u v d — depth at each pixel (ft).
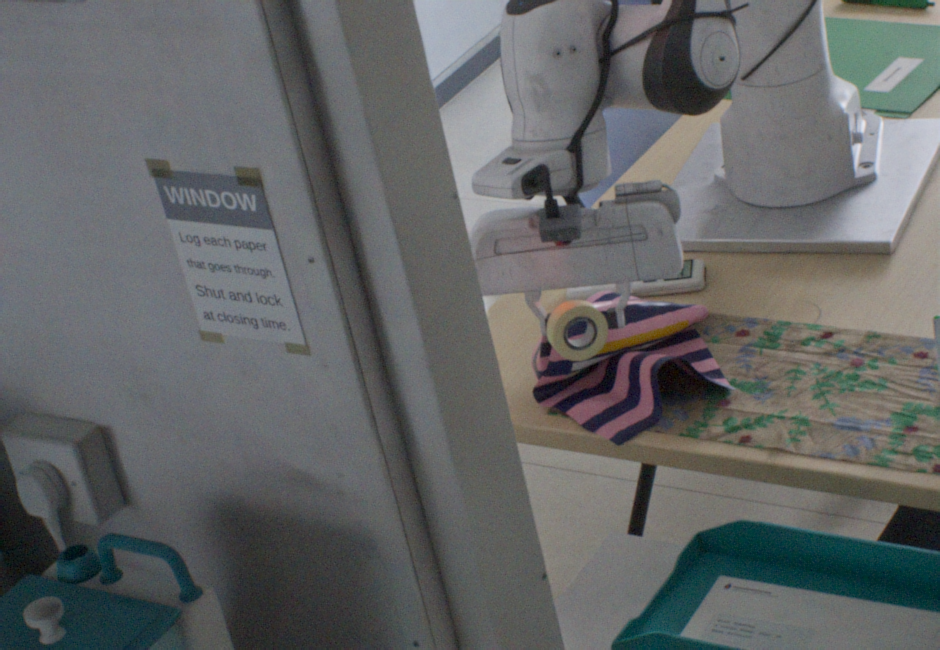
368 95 5.161
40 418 6.310
